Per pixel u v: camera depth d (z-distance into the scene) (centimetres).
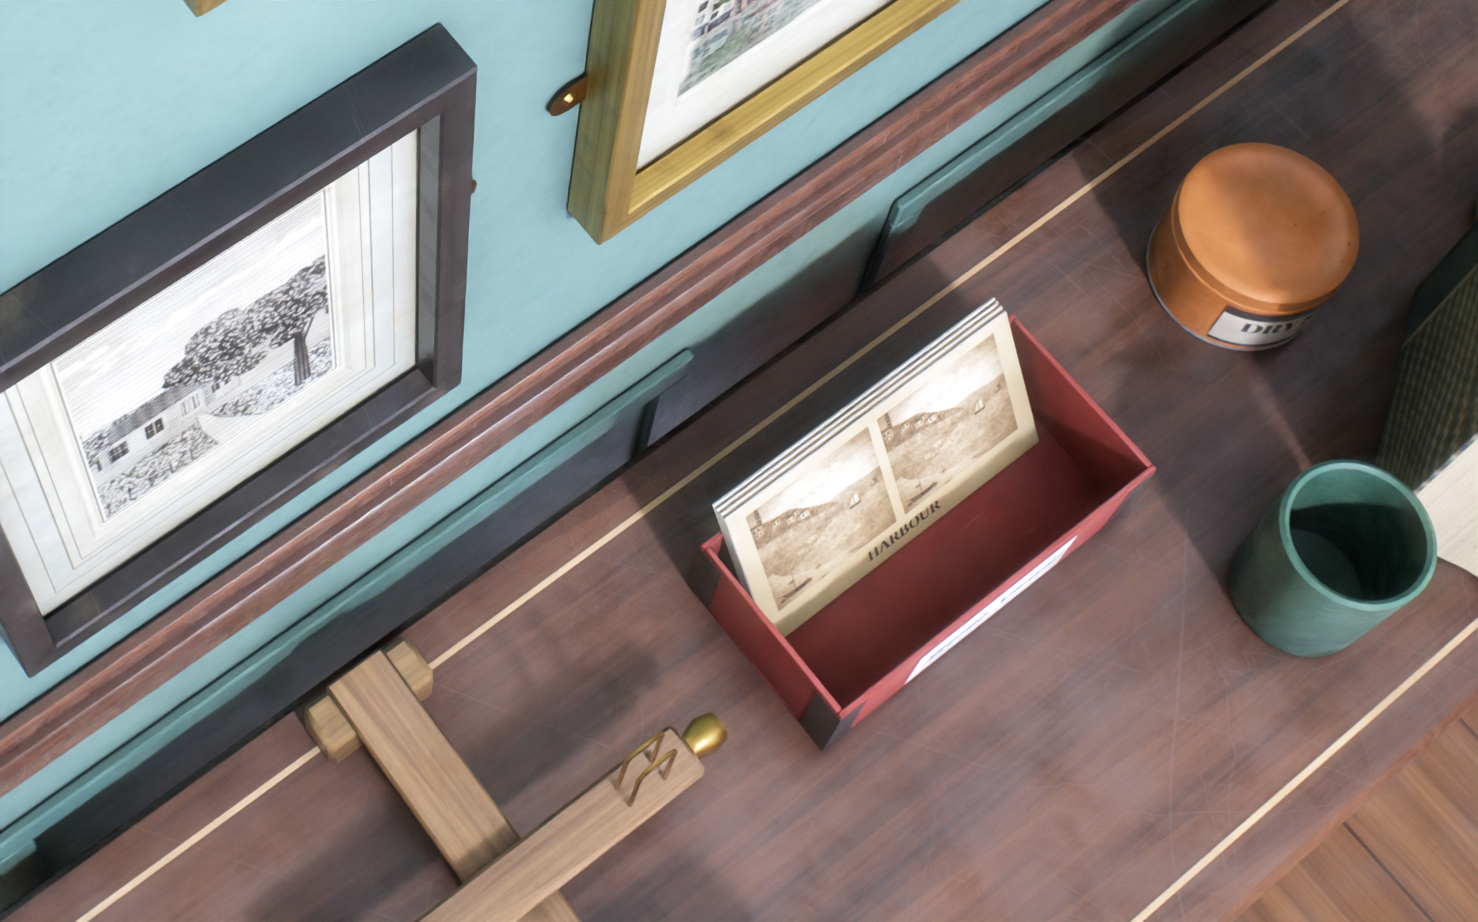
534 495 121.0
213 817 107.9
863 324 121.3
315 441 90.0
